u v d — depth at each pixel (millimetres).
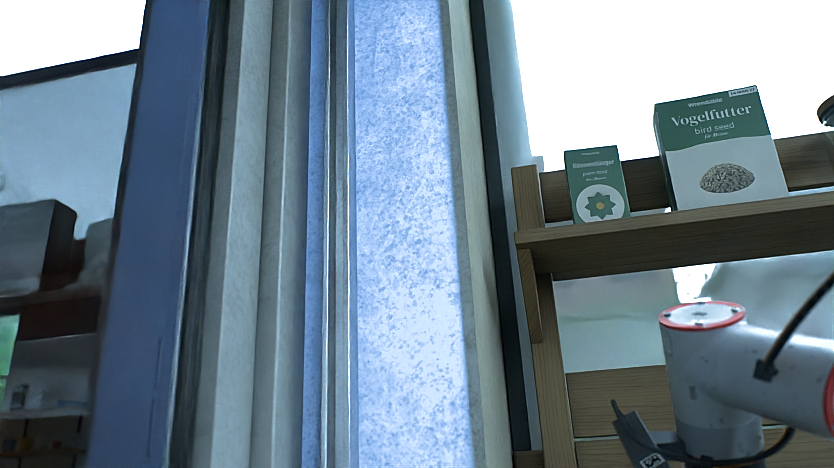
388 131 889
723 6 1250
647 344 1052
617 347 1061
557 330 1012
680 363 635
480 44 1337
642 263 1023
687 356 627
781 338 508
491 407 824
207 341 653
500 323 1126
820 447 888
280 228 777
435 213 827
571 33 1304
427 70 912
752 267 1059
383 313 793
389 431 738
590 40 1288
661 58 1238
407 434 733
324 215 823
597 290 1102
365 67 939
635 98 1219
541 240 919
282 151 818
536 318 991
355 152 885
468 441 715
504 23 1350
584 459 949
